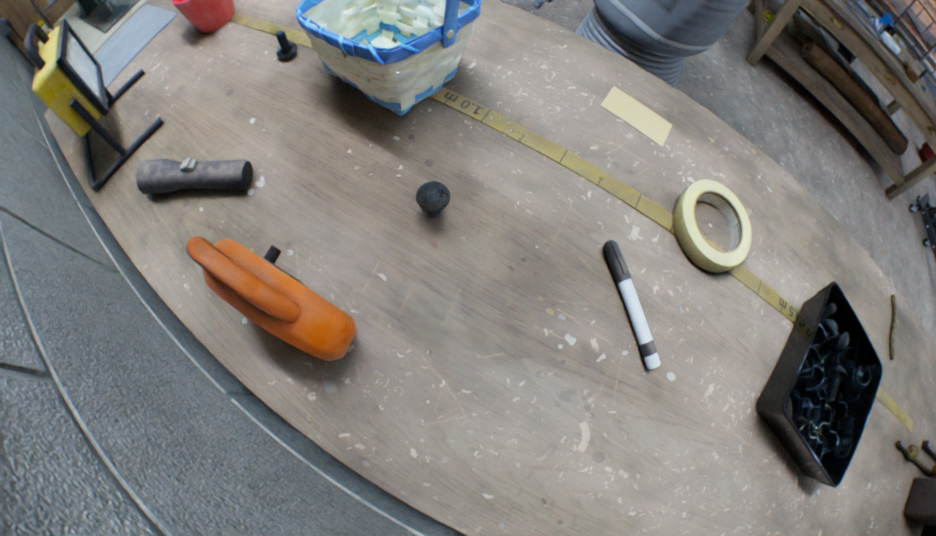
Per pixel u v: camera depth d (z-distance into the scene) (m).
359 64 0.359
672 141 0.454
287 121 0.443
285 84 0.464
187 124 0.444
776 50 1.607
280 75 0.470
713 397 0.347
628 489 0.316
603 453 0.330
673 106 0.475
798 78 1.635
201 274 0.375
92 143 0.437
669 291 0.386
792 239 0.416
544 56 0.491
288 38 0.496
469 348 0.363
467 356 0.360
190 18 0.461
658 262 0.397
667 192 0.427
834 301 0.340
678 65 1.031
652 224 0.412
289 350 0.354
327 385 0.345
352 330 0.293
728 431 0.333
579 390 0.351
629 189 0.424
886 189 1.600
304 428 0.330
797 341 0.336
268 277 0.239
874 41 0.992
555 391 0.351
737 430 0.333
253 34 0.505
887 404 0.323
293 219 0.400
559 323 0.373
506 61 0.484
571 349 0.365
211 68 0.481
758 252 0.406
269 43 0.495
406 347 0.361
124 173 0.417
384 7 0.448
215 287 0.238
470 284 0.383
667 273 0.393
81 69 0.305
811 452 0.261
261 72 0.473
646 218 0.414
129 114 0.455
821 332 0.324
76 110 0.297
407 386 0.349
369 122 0.443
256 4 0.536
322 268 0.383
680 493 0.311
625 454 0.329
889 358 0.352
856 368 0.332
